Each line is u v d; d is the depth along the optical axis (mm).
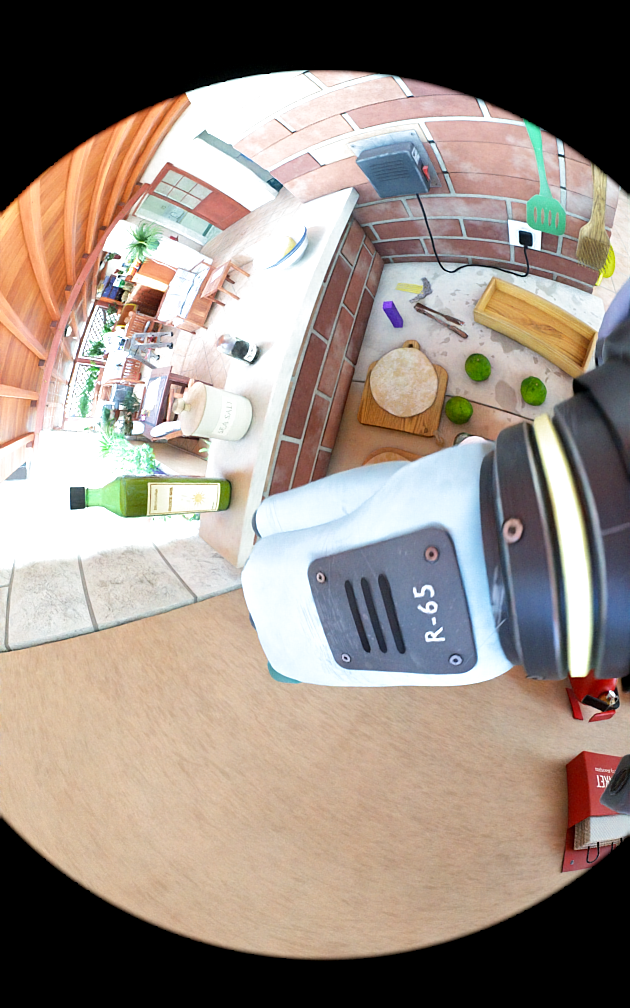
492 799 156
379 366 578
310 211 310
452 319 430
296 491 85
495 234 245
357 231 391
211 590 572
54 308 1116
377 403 594
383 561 53
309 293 346
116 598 399
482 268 382
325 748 274
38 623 226
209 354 3093
